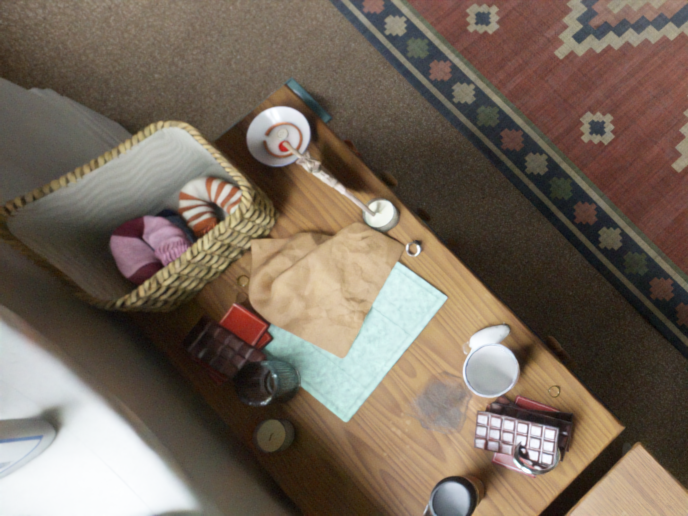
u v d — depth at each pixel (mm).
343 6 1895
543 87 1832
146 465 728
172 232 923
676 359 1683
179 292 917
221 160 887
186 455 836
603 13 1869
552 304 1720
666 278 1719
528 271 1738
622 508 898
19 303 877
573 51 1850
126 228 929
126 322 997
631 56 1842
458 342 937
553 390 921
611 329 1703
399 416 920
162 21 1899
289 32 1890
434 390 925
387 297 949
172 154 938
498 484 899
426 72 1850
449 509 792
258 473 936
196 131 897
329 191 986
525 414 884
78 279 871
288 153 984
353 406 920
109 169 900
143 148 906
